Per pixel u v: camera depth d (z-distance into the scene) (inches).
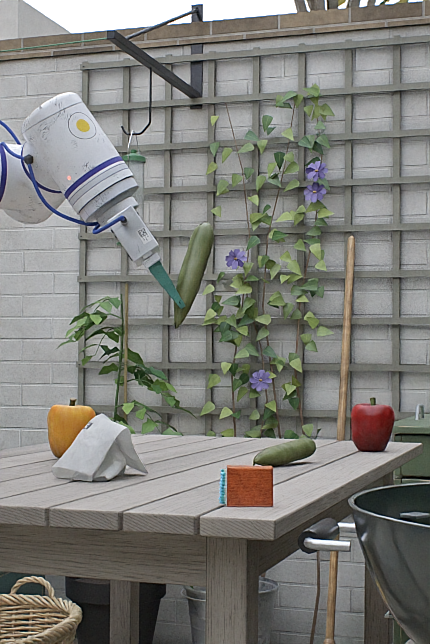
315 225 131.83
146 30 121.74
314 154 133.69
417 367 127.82
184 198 138.72
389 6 131.04
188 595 123.98
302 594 132.08
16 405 144.96
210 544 48.30
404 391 129.21
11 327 145.63
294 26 134.60
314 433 132.37
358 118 132.17
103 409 139.93
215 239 137.23
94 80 143.24
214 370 136.61
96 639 122.76
